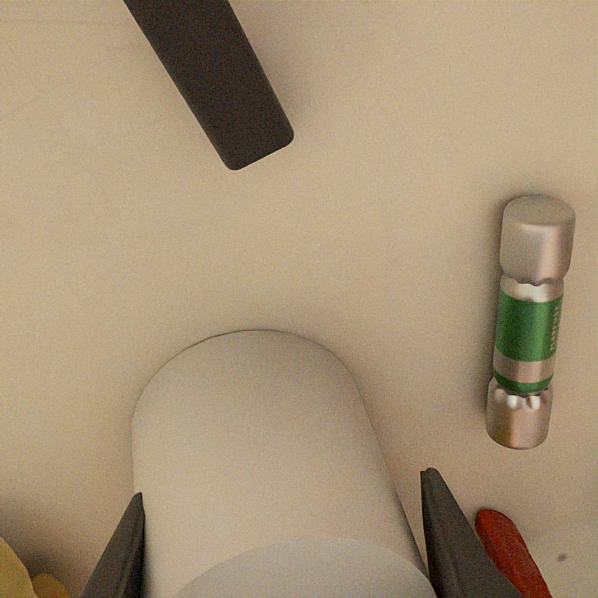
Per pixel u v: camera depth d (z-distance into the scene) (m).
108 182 0.168
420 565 0.152
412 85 0.169
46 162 0.164
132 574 0.153
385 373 0.201
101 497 0.204
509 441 0.201
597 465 0.227
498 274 0.193
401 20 0.163
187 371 0.182
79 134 0.163
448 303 0.195
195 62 0.143
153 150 0.167
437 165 0.178
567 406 0.215
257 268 0.182
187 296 0.183
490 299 0.196
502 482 0.224
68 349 0.184
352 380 0.196
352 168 0.175
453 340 0.200
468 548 0.149
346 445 0.165
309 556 0.144
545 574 0.244
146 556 0.158
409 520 0.225
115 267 0.177
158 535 0.156
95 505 0.205
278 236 0.180
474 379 0.206
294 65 0.163
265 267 0.183
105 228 0.172
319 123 0.170
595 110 0.178
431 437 0.213
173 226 0.175
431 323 0.197
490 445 0.217
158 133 0.165
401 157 0.176
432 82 0.169
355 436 0.171
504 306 0.187
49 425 0.192
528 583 0.209
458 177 0.180
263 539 0.142
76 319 0.181
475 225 0.186
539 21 0.167
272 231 0.179
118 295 0.180
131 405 0.193
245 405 0.169
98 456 0.199
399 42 0.165
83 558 0.212
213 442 0.163
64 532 0.208
